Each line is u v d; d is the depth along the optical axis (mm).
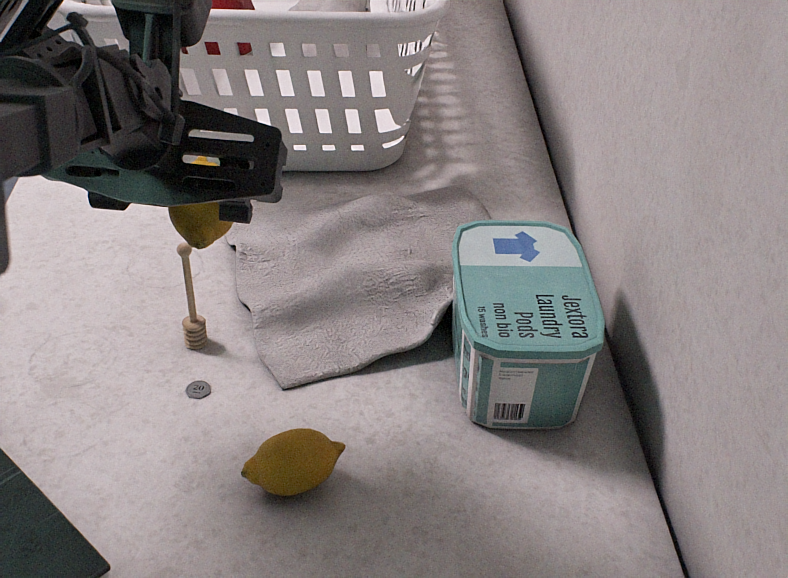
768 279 568
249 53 1316
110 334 860
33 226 984
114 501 717
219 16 929
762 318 575
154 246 966
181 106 577
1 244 222
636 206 818
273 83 995
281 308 865
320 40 961
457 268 792
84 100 423
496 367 733
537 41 1256
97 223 993
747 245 596
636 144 821
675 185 724
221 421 782
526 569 683
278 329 861
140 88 475
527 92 1265
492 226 845
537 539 703
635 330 817
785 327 546
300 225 989
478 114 1213
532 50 1289
